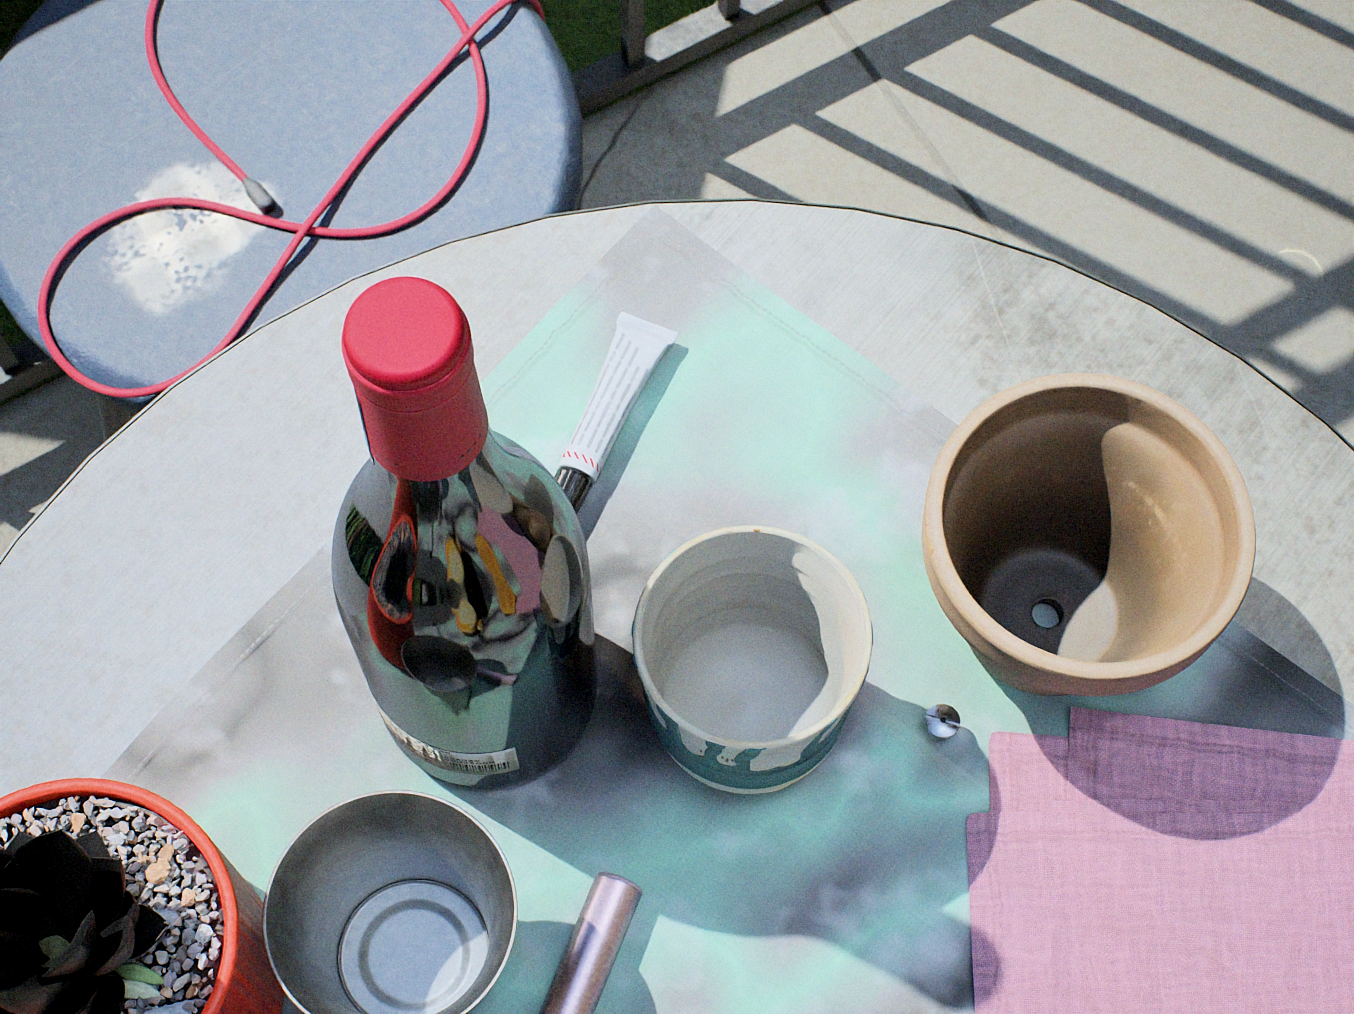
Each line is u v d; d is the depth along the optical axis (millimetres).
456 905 758
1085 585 806
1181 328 858
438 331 511
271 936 678
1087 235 2078
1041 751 786
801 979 753
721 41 2046
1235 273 2064
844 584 710
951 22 2173
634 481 827
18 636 799
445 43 1252
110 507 820
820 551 710
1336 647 806
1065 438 760
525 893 763
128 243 1196
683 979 752
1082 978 750
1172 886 763
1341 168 2113
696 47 2030
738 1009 748
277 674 794
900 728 789
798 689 780
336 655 797
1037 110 2133
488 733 701
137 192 1209
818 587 728
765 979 752
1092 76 2150
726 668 784
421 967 748
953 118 2128
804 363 848
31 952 624
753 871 768
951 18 2175
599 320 854
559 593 640
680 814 775
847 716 791
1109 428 754
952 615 716
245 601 806
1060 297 863
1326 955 755
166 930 662
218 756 781
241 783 777
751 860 769
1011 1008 747
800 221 874
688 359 848
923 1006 750
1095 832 771
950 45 2162
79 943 599
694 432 835
